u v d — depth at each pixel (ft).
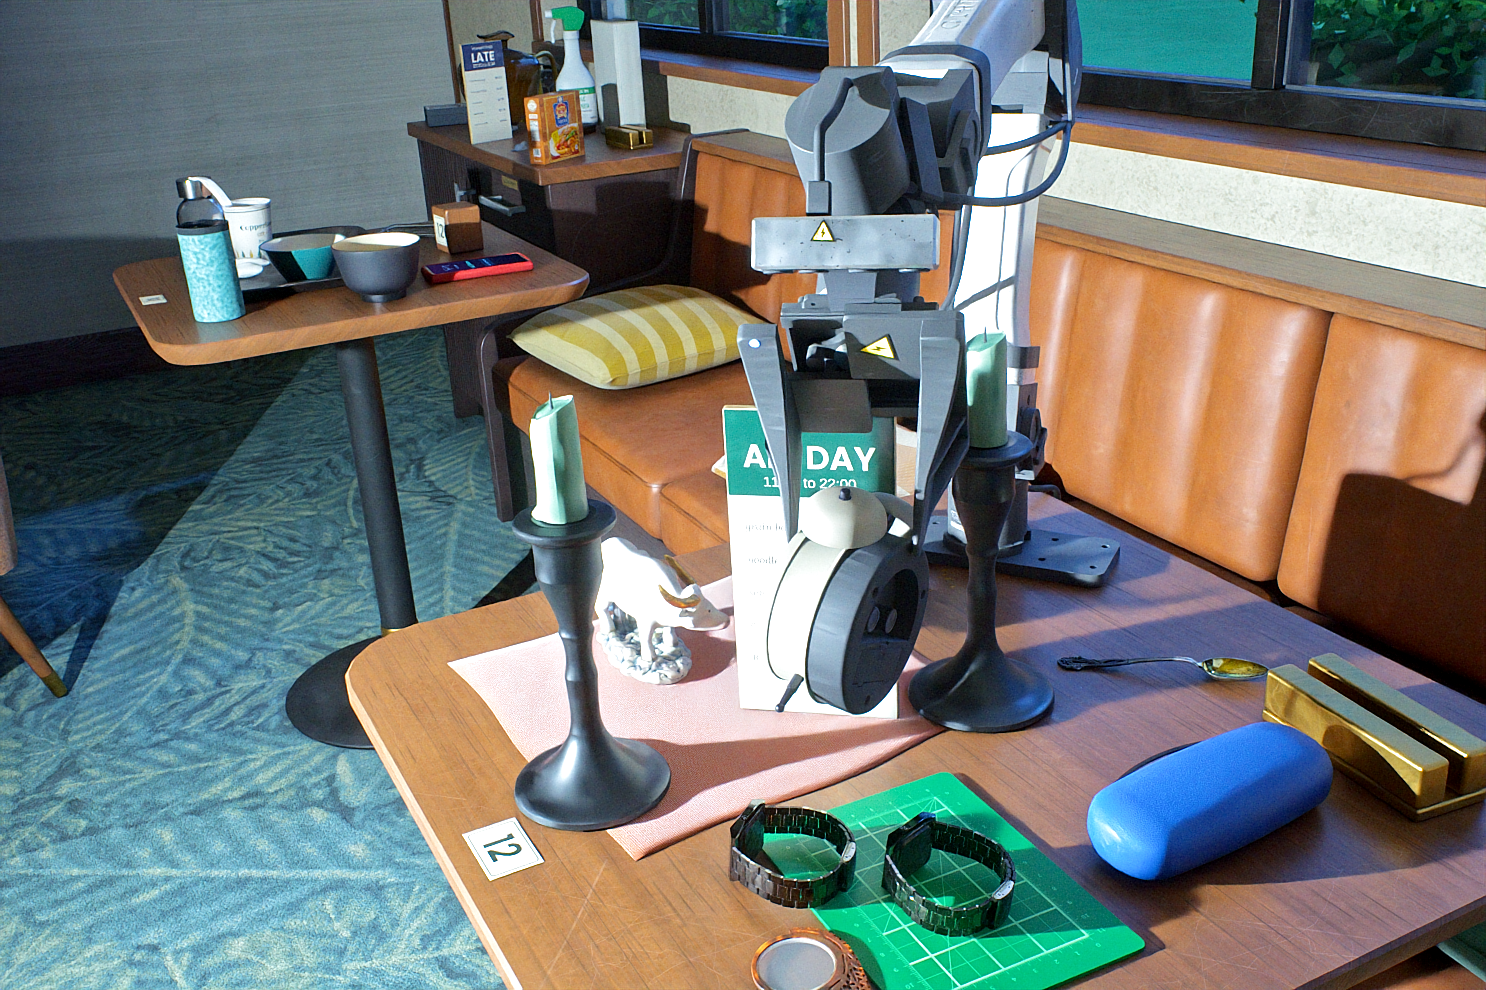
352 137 14.794
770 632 2.451
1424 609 4.853
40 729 8.018
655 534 7.267
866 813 2.716
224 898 6.522
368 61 14.634
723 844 2.662
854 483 2.841
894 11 8.006
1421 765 2.584
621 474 7.444
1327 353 5.161
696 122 10.297
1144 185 6.435
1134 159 6.456
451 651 3.426
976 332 3.473
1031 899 2.461
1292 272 5.386
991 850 2.505
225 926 6.338
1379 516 5.019
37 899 6.594
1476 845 2.553
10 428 13.063
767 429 2.465
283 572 9.812
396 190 15.172
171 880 6.668
